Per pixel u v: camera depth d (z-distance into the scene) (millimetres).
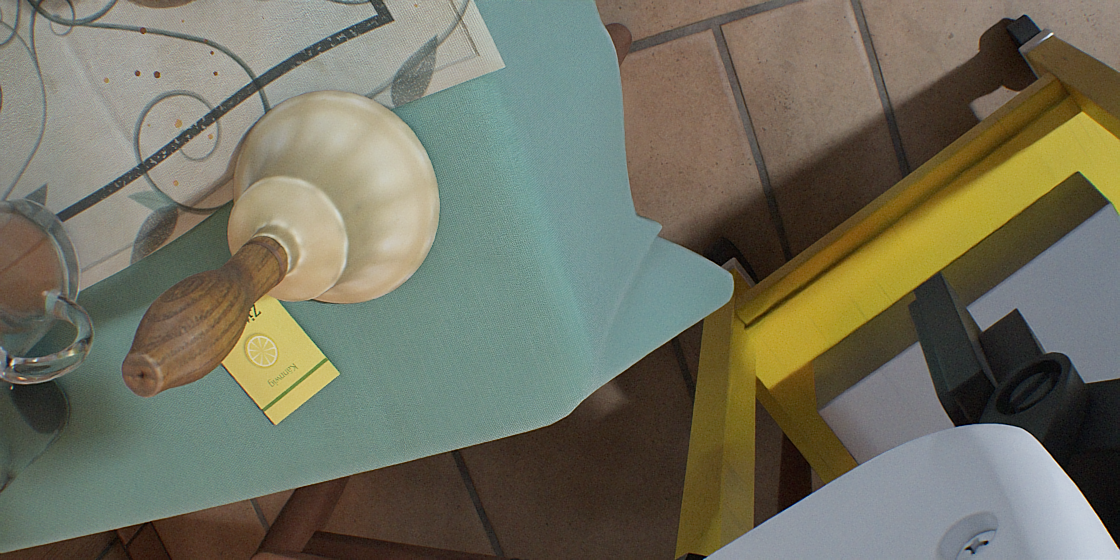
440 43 409
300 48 417
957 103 1117
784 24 1116
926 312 162
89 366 478
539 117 452
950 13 1088
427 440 465
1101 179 906
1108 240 822
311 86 421
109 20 423
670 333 556
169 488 493
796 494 1018
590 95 521
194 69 425
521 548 1356
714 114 1156
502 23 439
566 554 1351
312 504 941
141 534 1394
